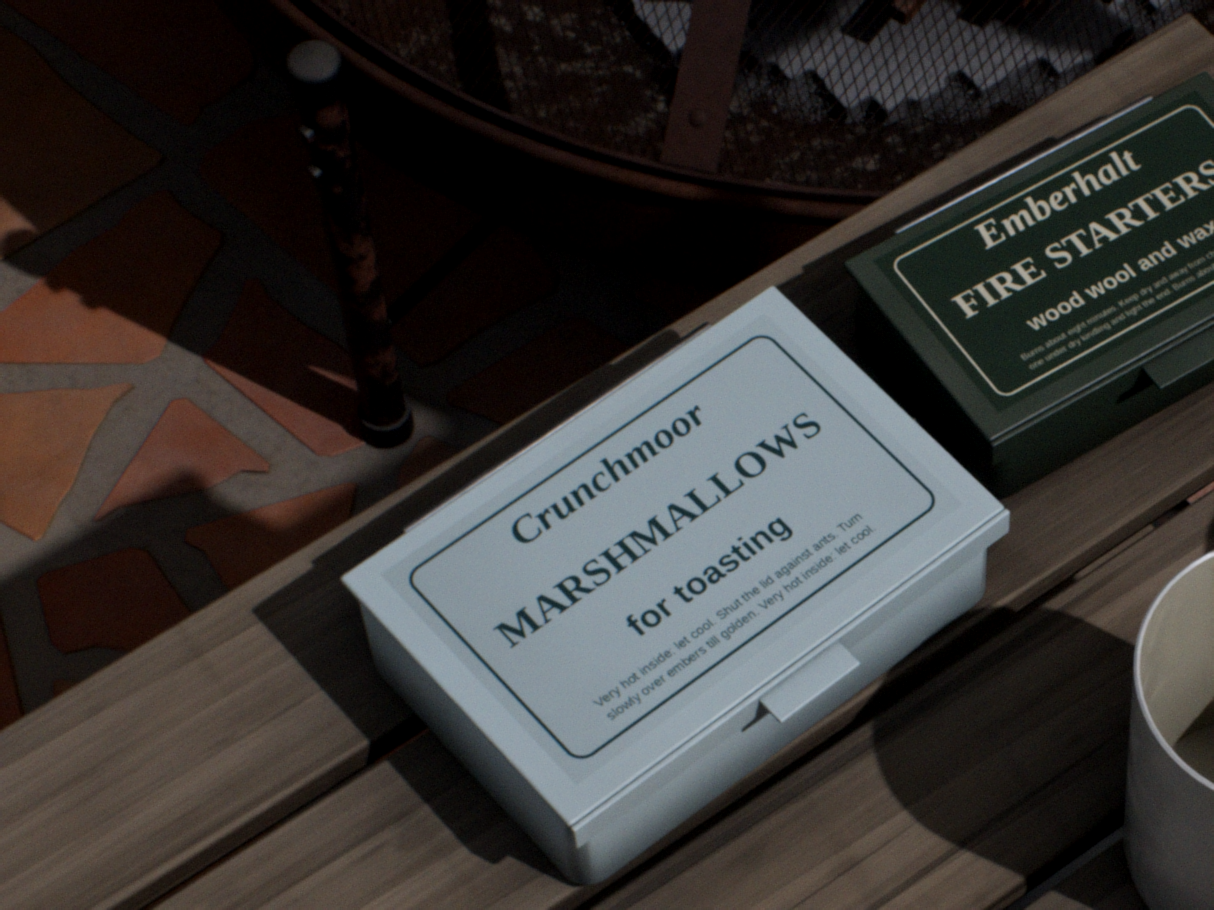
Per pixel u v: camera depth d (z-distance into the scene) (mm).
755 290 1059
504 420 1784
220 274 1825
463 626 939
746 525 960
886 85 1755
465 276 1830
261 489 1757
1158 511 1031
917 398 1022
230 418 1778
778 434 976
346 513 1750
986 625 1007
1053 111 1101
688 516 960
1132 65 1112
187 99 1883
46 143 1863
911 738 980
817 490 967
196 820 956
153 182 1855
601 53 1764
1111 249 1023
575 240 1577
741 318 997
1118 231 1026
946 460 974
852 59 1763
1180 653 936
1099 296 1014
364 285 1666
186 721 972
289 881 948
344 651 986
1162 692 944
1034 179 1035
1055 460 1021
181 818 956
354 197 1615
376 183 1860
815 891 954
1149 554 1016
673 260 1568
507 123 1546
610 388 983
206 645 985
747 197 1523
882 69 1760
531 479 964
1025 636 999
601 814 913
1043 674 993
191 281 1821
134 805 958
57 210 1840
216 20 1913
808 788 970
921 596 970
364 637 989
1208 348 1009
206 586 1726
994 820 968
